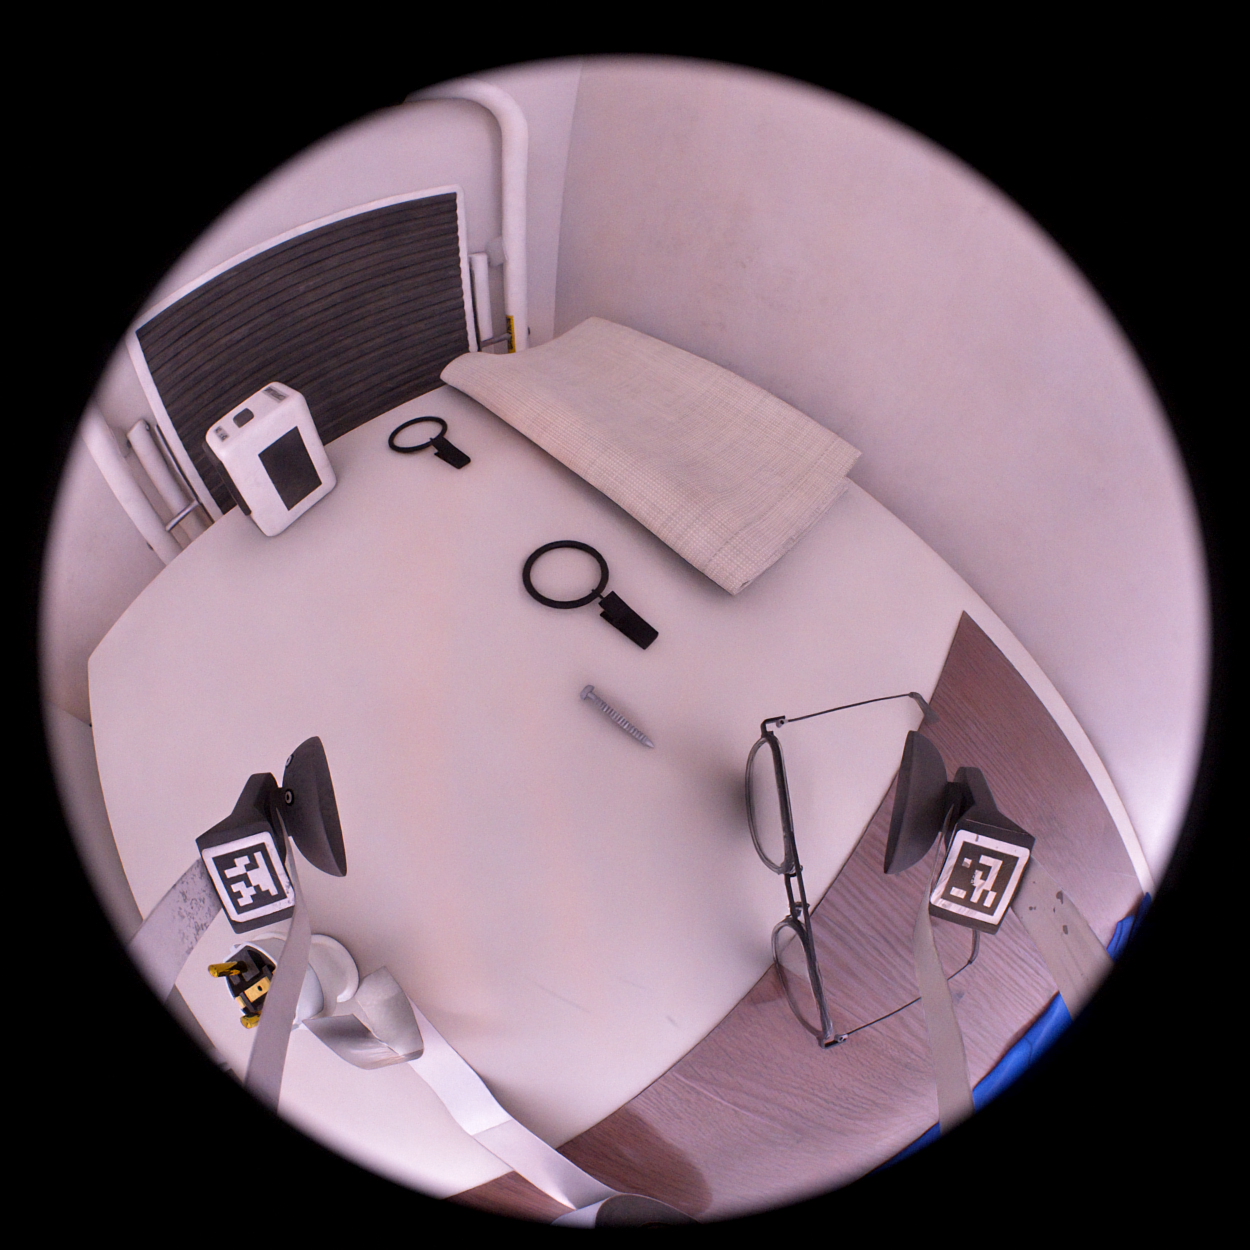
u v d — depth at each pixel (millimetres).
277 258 154
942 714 218
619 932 151
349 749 169
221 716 161
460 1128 90
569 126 218
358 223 182
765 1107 108
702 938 152
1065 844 180
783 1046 126
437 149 176
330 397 291
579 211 318
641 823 174
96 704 133
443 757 175
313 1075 85
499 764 178
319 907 133
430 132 153
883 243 181
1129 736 206
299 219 154
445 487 250
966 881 60
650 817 176
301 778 82
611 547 242
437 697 188
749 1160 88
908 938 153
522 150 205
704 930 154
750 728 201
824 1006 102
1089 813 193
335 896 137
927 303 194
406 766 171
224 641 180
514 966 138
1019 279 122
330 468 228
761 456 287
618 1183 79
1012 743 215
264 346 205
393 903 142
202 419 198
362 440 267
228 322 162
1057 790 201
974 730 215
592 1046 124
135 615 171
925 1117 87
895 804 112
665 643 217
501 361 290
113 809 111
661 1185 79
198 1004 79
